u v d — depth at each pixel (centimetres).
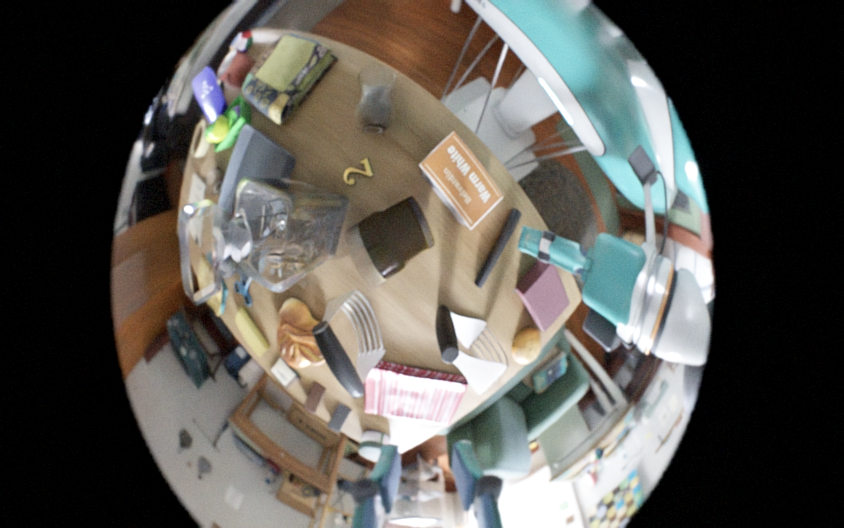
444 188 21.9
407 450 172.7
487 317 33.8
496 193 21.6
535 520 80.2
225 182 24.2
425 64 71.1
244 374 112.4
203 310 110.6
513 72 66.8
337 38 61.6
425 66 71.6
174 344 58.2
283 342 32.5
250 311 36.8
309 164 26.7
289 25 46.7
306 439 149.5
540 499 99.5
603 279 8.6
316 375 41.0
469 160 20.6
